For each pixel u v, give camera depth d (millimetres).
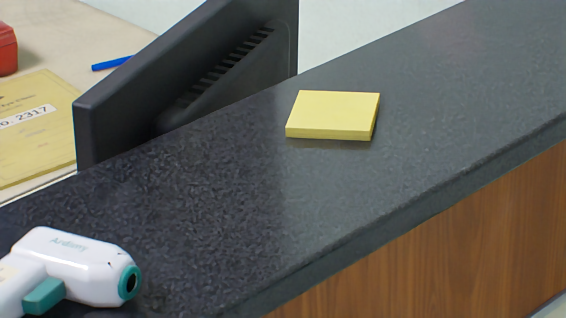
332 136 1096
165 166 1070
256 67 1298
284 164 1063
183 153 1089
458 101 1150
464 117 1122
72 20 2206
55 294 875
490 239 1196
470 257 1182
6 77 2008
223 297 896
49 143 1786
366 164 1055
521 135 1087
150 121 1173
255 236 965
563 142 1229
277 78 1358
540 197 1234
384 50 1259
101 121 1088
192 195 1025
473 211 1158
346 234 961
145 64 1142
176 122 1165
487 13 1329
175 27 1211
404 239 1097
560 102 1138
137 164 1076
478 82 1183
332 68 1227
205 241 962
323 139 1099
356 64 1233
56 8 2260
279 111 1151
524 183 1204
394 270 1102
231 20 1285
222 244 957
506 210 1198
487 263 1207
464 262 1178
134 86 1128
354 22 1745
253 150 1087
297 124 1104
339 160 1064
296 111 1127
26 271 879
